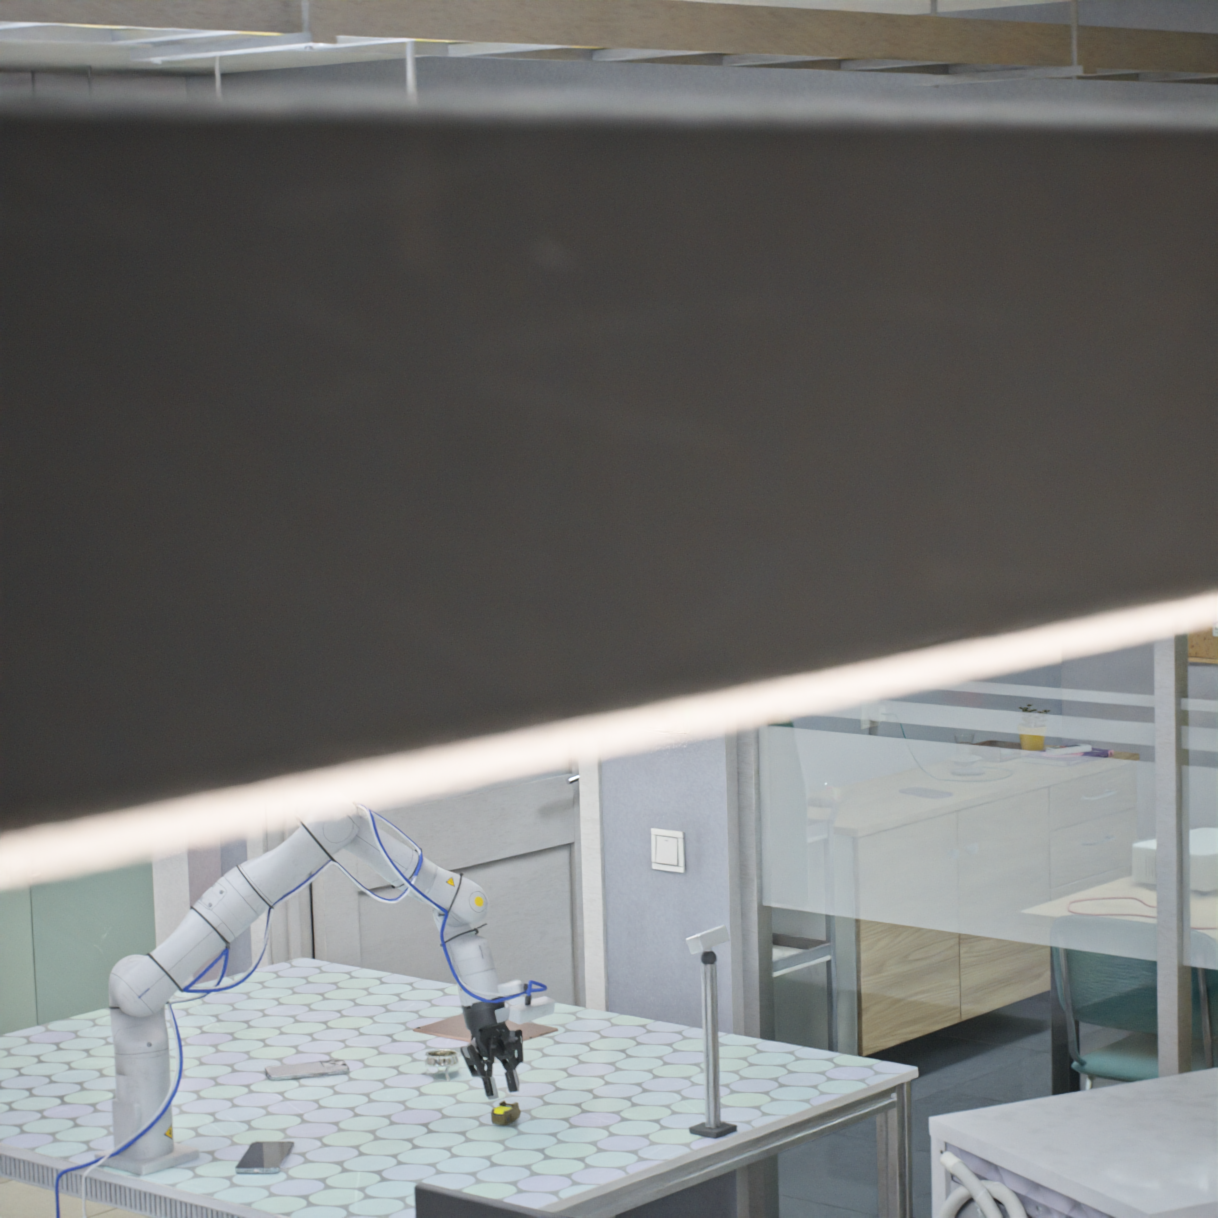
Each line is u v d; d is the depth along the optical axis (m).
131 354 0.272
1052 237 0.380
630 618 0.324
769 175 0.338
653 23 3.169
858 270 0.351
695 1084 5.714
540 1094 5.678
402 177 0.296
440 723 0.304
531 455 0.312
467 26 2.966
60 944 8.449
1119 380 0.394
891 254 0.356
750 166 0.335
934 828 8.604
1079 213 0.385
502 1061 5.522
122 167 0.270
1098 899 7.442
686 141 0.327
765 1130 5.446
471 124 0.303
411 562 0.300
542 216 0.311
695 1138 5.369
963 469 0.369
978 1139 5.025
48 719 0.267
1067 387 0.385
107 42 2.843
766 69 5.953
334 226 0.290
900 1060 8.914
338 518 0.292
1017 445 0.377
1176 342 0.404
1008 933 8.911
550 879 7.740
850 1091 5.636
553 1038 6.077
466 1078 5.802
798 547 0.345
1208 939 6.771
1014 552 0.378
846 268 0.349
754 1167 6.315
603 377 0.319
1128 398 0.396
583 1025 6.171
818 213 0.345
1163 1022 5.655
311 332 0.288
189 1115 5.608
